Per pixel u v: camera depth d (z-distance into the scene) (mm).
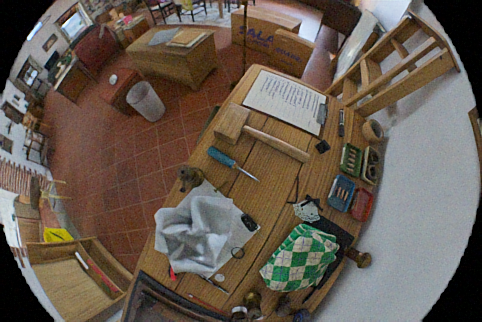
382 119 510
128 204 1187
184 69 1178
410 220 206
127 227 1127
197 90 1471
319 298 329
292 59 1347
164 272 369
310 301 329
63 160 1319
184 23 1985
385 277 182
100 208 1164
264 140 446
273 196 434
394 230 255
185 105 1442
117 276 876
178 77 1350
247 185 443
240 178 449
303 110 504
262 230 408
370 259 273
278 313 291
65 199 1163
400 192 295
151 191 1223
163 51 1015
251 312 252
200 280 365
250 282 364
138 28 1627
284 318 312
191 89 1497
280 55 1383
